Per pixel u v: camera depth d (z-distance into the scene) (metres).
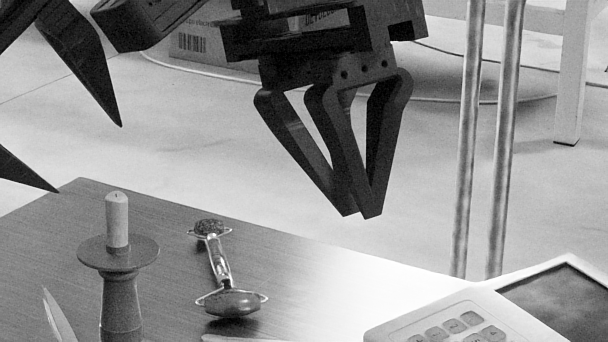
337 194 0.707
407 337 0.851
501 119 1.767
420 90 3.909
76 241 1.072
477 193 3.212
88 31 0.748
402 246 2.931
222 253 1.024
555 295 0.883
